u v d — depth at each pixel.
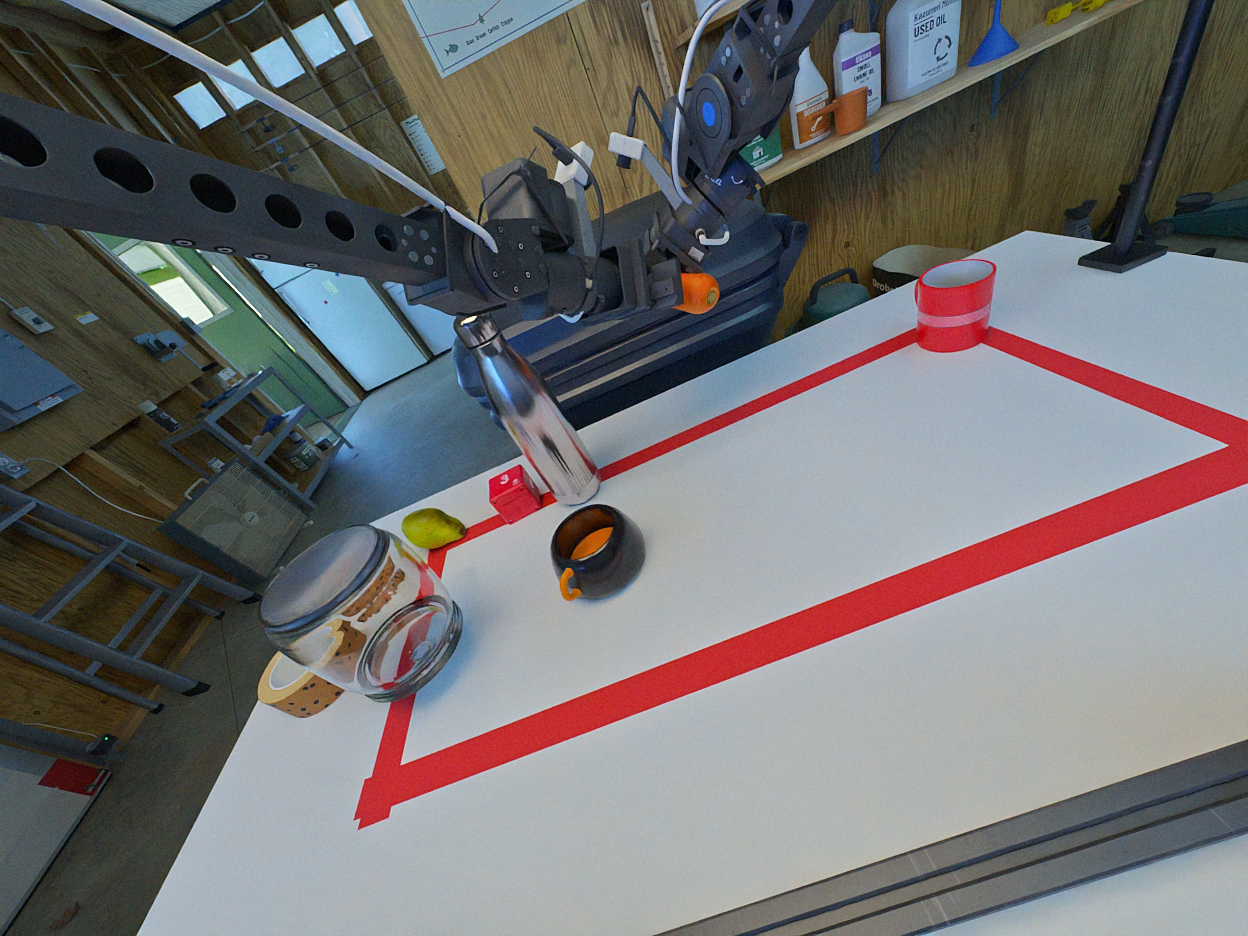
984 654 0.325
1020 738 0.285
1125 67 1.461
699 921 0.258
